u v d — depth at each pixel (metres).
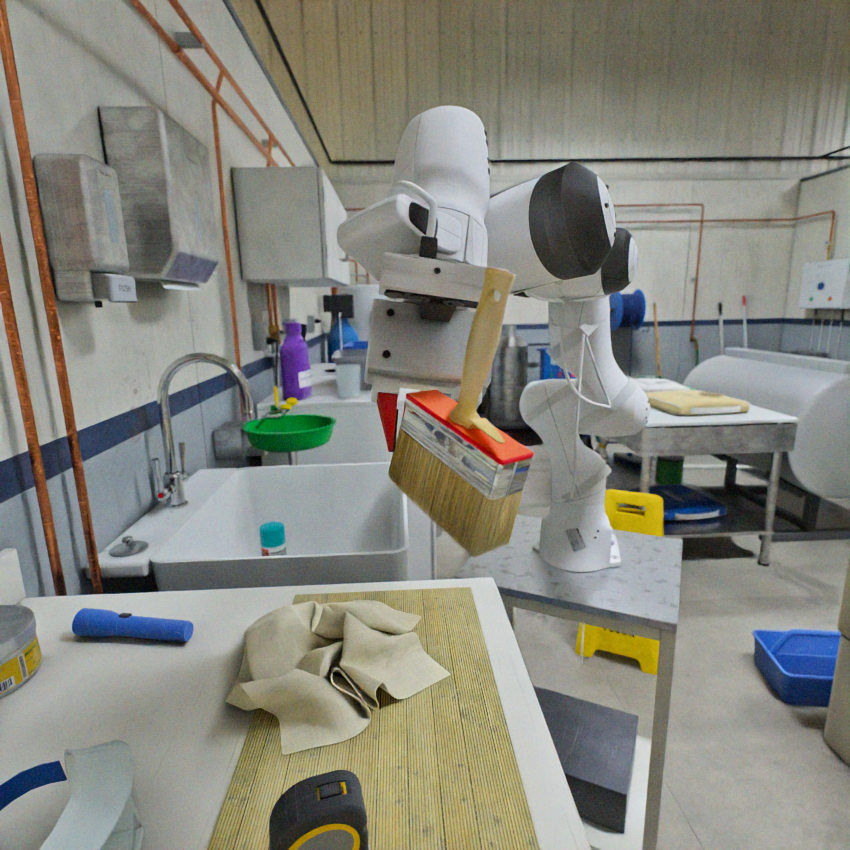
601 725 1.295
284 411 1.713
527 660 2.032
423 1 4.813
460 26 4.875
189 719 0.559
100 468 1.065
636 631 0.964
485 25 4.883
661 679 0.961
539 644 2.125
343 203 5.146
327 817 0.379
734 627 2.207
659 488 3.116
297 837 0.376
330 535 1.619
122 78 1.202
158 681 0.617
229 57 2.018
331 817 0.380
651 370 5.650
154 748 0.523
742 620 2.254
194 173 1.266
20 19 0.873
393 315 0.421
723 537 3.039
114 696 0.595
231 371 1.211
